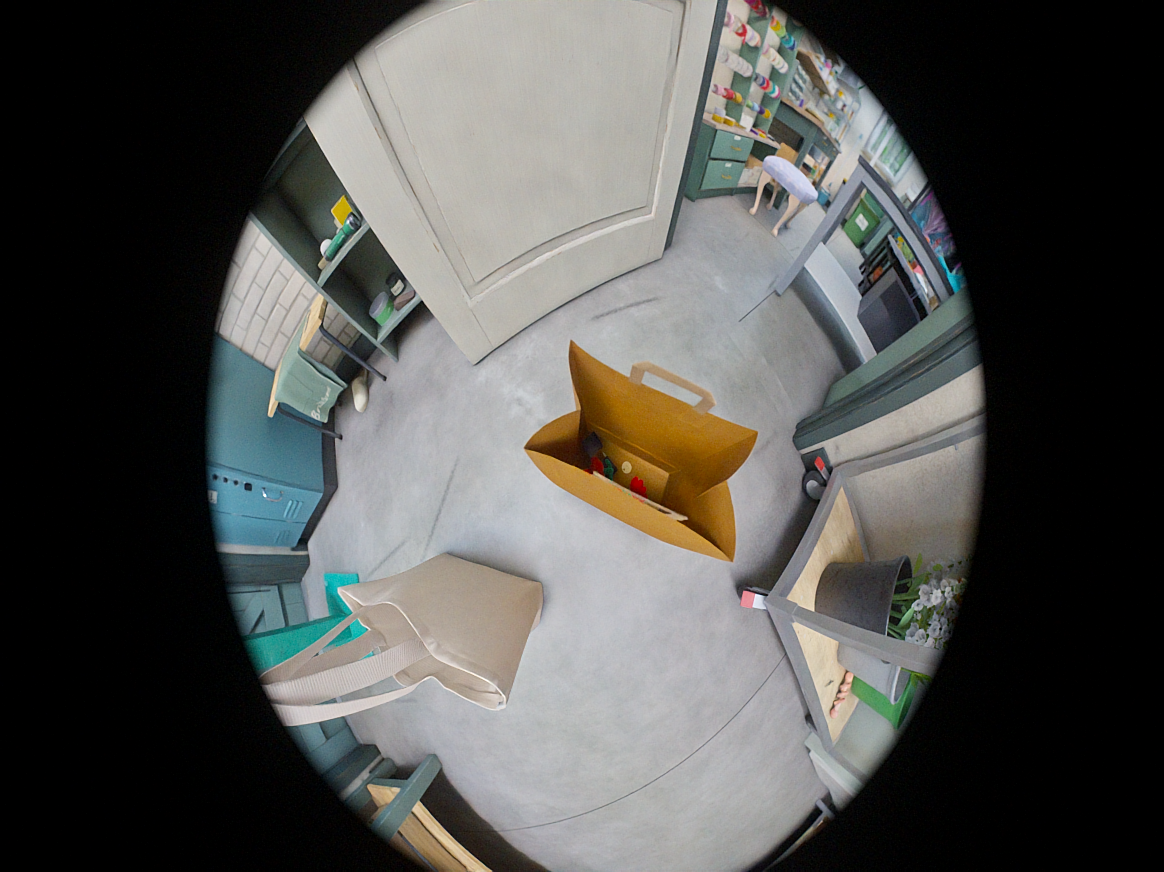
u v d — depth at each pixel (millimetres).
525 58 147
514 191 388
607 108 298
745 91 505
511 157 316
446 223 349
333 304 385
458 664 222
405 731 377
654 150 440
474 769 374
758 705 446
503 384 746
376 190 180
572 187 457
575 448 493
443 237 369
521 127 269
